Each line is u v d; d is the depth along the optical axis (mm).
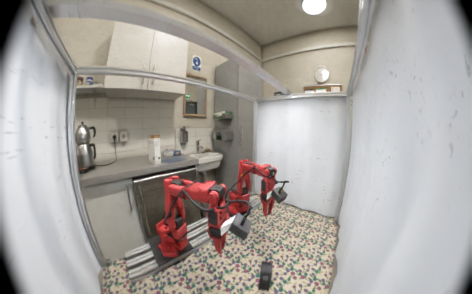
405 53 58
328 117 602
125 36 664
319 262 365
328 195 622
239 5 1578
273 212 728
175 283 298
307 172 703
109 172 610
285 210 740
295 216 672
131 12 124
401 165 90
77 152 495
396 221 84
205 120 1843
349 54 1584
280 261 404
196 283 314
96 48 625
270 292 293
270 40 2504
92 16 80
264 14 1753
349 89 413
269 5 1537
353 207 312
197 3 1392
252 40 2501
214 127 1949
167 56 1014
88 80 597
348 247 261
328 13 1378
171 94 1178
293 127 743
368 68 204
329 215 621
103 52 697
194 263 388
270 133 856
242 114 1671
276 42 2514
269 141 867
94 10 74
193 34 235
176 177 365
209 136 1918
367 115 247
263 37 2422
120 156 999
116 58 658
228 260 417
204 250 454
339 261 317
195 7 1388
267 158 888
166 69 1035
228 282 331
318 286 279
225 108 1755
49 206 77
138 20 148
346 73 1698
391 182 108
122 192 671
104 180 547
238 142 1659
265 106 855
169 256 356
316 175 676
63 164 154
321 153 649
